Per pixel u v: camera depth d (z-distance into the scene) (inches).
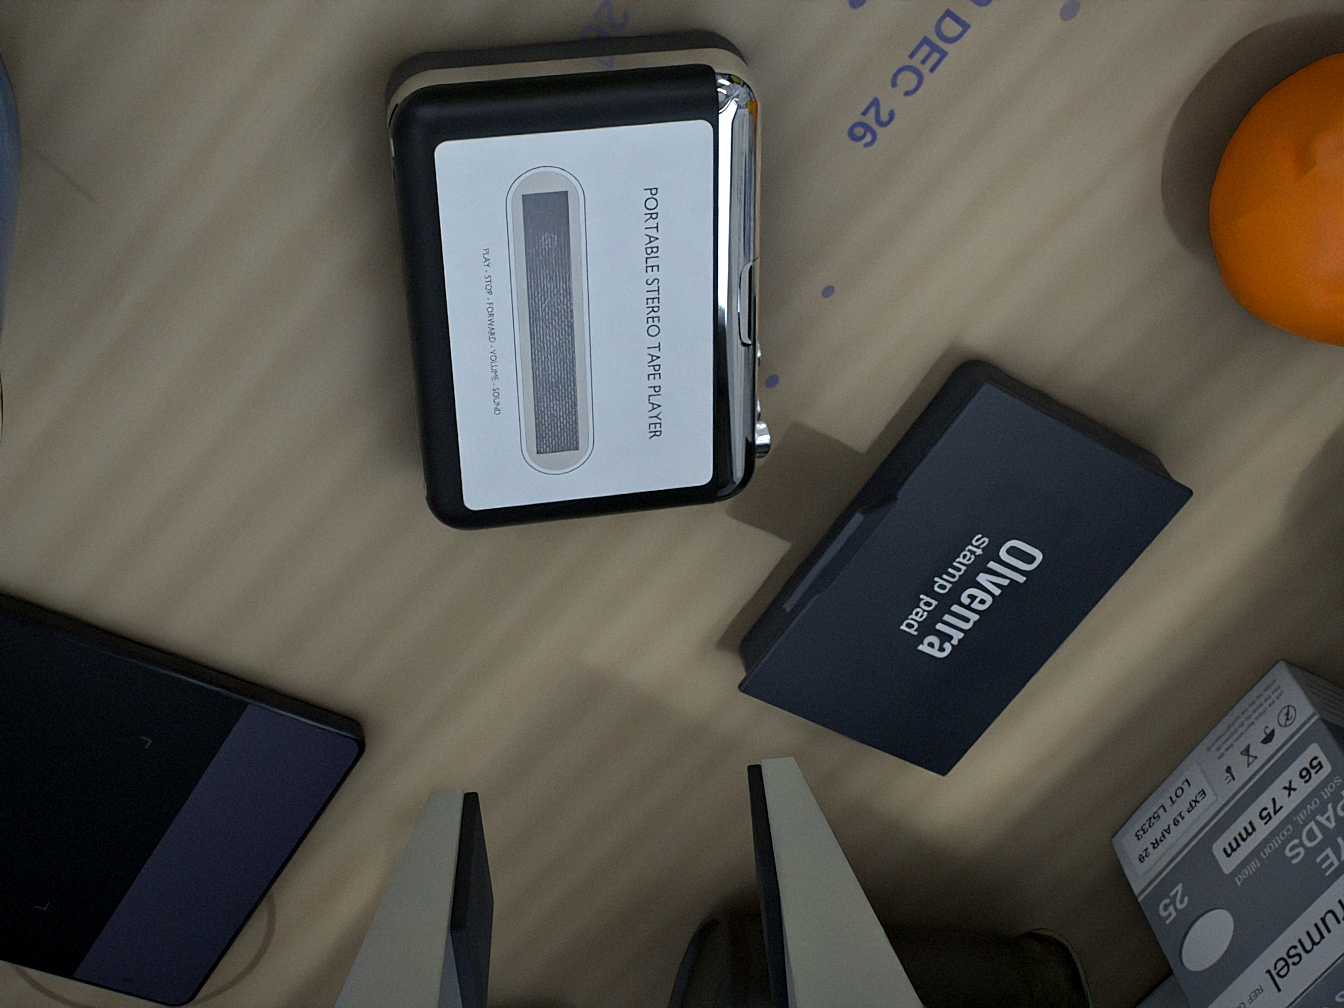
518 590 20.74
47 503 19.15
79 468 19.00
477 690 21.39
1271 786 22.61
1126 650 22.77
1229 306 20.35
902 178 18.85
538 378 18.15
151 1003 23.11
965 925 24.89
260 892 22.03
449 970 10.01
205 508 19.50
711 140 17.13
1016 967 23.09
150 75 16.99
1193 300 20.23
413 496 19.86
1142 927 25.52
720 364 18.41
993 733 23.13
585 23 17.43
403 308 18.67
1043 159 19.01
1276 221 18.08
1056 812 24.05
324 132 17.56
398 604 20.56
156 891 21.75
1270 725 22.98
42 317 18.06
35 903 21.53
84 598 19.83
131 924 21.95
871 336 19.78
